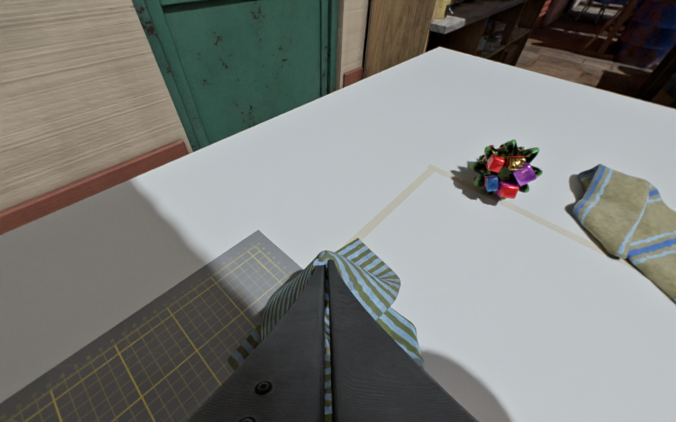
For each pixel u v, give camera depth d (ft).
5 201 2.190
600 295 1.037
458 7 4.407
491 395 0.801
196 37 2.789
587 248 1.191
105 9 2.069
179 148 2.971
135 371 0.803
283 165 1.516
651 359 0.885
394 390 0.202
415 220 1.267
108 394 0.762
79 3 1.957
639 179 1.298
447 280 1.057
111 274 1.023
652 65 10.681
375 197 1.365
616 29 10.685
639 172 1.592
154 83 2.548
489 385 0.818
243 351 0.847
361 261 1.098
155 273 1.033
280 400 0.194
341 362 0.234
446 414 0.181
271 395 0.198
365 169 1.518
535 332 0.932
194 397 0.765
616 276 1.098
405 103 2.102
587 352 0.893
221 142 1.648
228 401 0.193
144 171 2.817
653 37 10.170
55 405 0.741
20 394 0.755
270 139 1.690
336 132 1.775
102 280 1.006
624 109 2.169
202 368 0.815
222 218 1.233
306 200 1.332
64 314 0.916
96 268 1.038
